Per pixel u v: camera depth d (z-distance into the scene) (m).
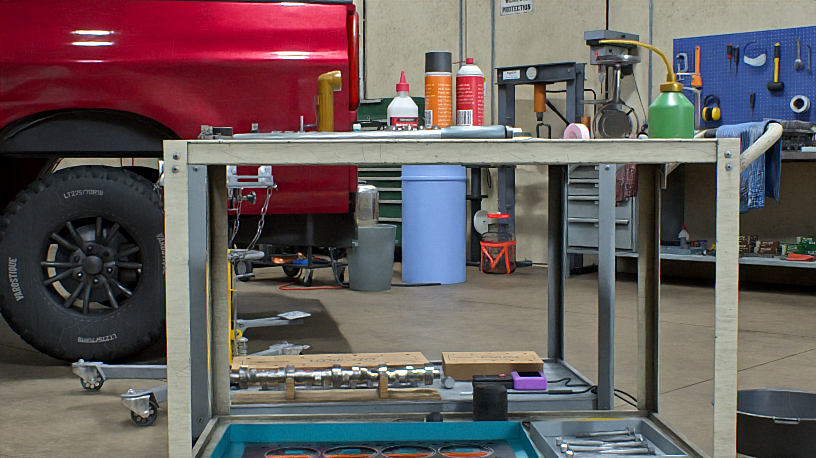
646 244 2.478
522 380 2.768
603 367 2.627
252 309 6.334
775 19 7.562
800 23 7.443
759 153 1.963
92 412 3.673
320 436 2.257
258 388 2.782
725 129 2.226
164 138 4.671
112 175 4.492
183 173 1.884
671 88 1.985
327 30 4.611
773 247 7.409
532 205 9.058
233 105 4.537
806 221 7.475
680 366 4.477
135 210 4.512
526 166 9.083
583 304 6.507
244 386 2.638
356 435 2.258
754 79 7.661
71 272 4.569
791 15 7.484
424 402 2.593
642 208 2.473
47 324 4.484
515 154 1.910
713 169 7.930
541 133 8.963
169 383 1.903
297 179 4.619
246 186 3.782
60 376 4.312
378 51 10.199
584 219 7.811
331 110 2.781
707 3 7.905
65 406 3.767
